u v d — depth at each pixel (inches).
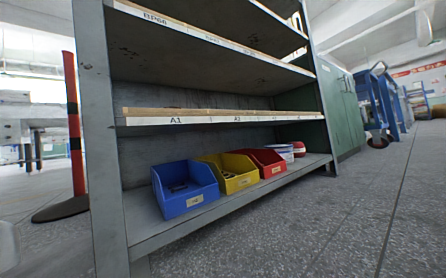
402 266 8.67
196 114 11.31
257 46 26.55
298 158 24.91
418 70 257.38
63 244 14.04
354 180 22.07
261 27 21.80
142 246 7.92
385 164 28.19
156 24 10.28
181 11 17.66
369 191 18.19
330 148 26.05
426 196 15.77
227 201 11.60
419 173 22.16
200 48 13.57
